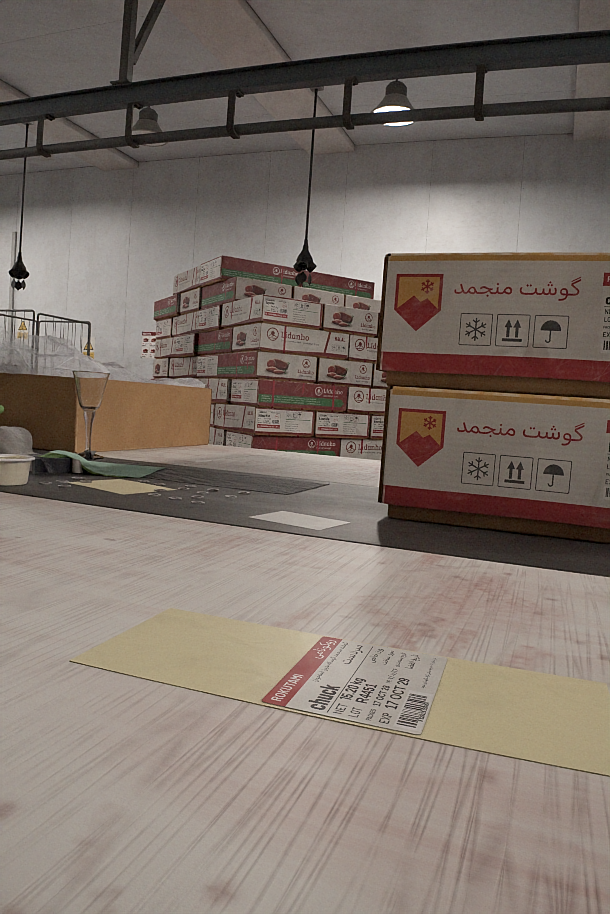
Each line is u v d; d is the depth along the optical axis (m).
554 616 0.478
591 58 2.988
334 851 0.208
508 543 0.746
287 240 8.114
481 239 7.322
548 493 0.791
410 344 0.845
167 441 1.761
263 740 0.276
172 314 5.130
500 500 0.810
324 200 7.925
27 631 0.378
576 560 0.677
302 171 8.001
